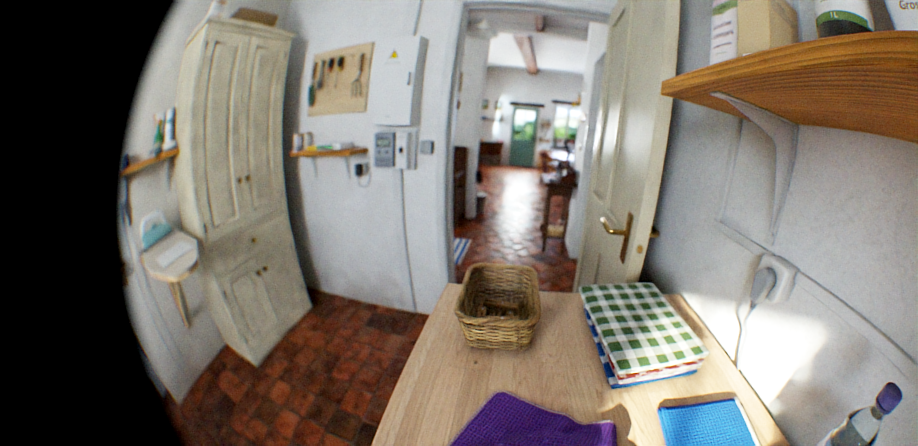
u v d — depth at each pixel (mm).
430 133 1360
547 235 2963
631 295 562
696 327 542
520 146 9308
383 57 1088
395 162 1326
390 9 1086
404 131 1296
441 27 1176
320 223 1440
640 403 349
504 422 296
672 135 853
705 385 377
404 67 1125
